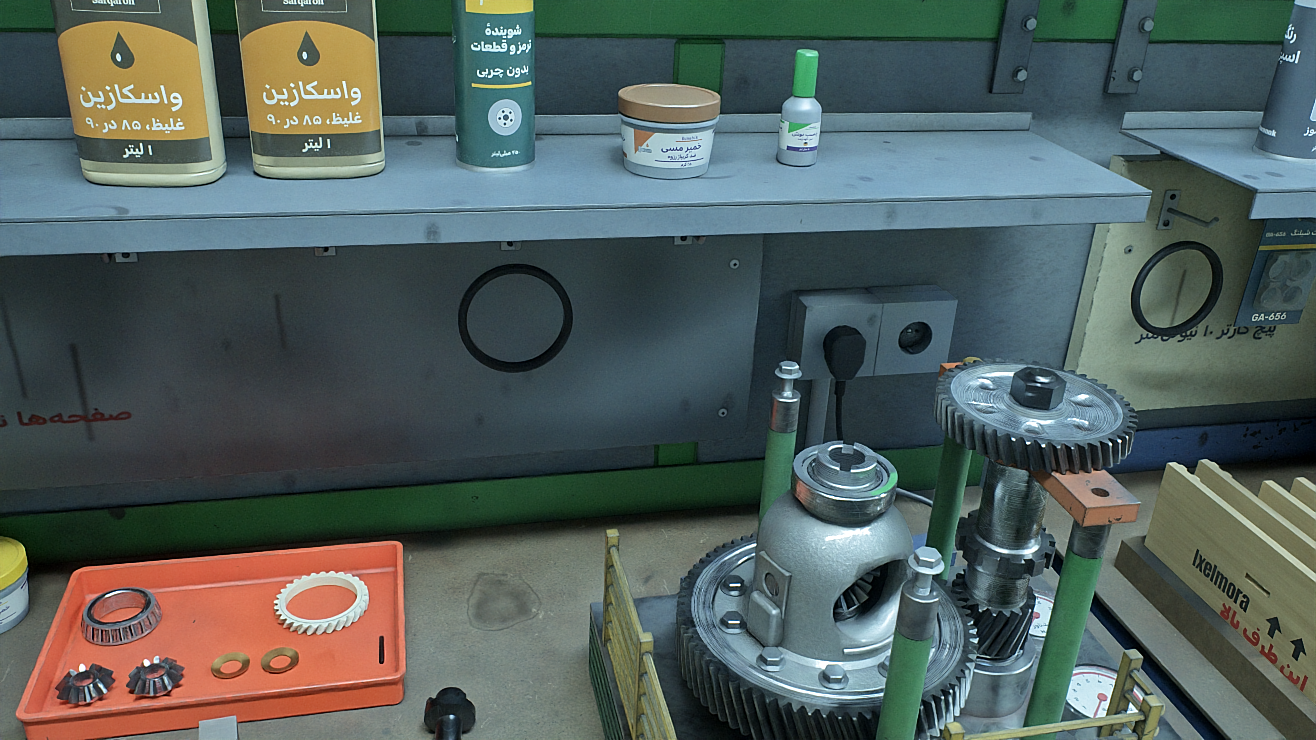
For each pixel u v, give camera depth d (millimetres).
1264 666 1021
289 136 848
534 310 1106
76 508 1128
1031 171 990
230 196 822
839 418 1198
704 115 894
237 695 929
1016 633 867
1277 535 1059
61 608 1017
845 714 759
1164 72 1184
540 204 839
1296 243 1225
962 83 1139
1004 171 986
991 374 856
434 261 1061
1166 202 1211
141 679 955
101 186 829
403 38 1002
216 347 1051
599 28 1032
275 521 1165
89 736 918
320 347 1074
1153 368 1309
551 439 1173
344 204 818
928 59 1119
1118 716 751
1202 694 1036
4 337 1004
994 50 1131
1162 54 1174
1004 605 861
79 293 1002
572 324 1121
